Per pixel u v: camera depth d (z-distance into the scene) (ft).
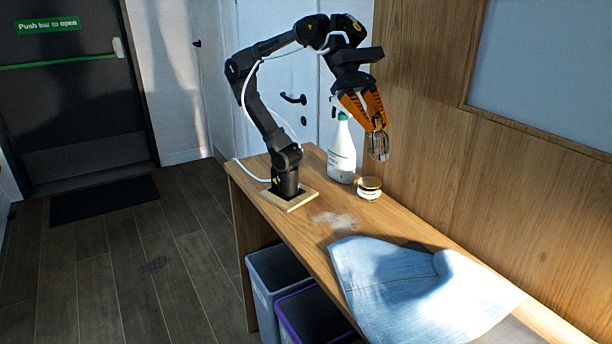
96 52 9.329
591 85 2.101
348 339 4.026
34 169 9.753
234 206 4.755
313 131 5.340
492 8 2.494
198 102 10.577
